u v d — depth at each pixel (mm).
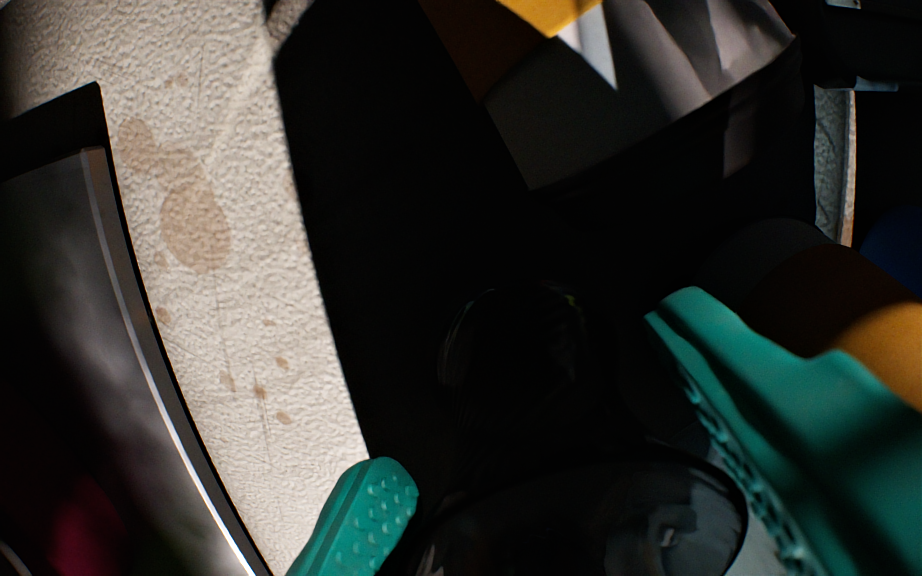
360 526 66
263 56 107
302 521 171
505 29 62
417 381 145
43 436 131
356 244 128
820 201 124
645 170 62
